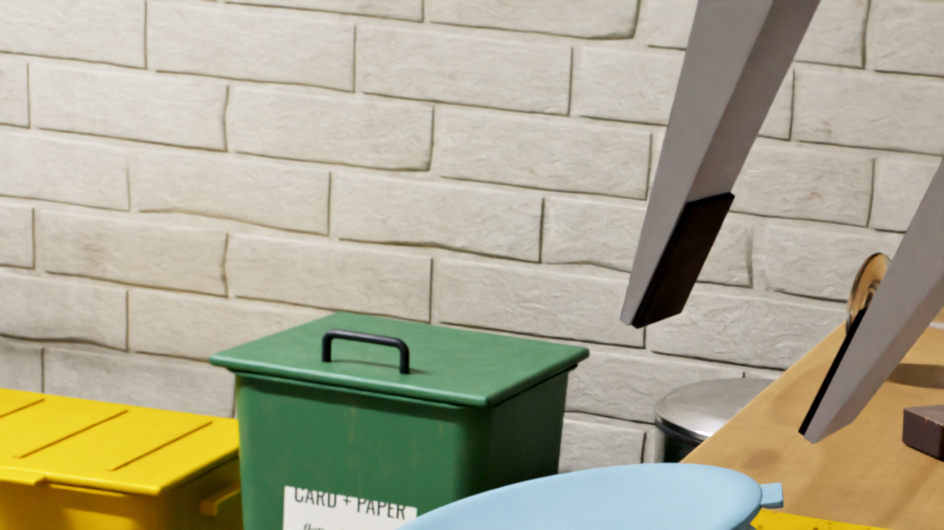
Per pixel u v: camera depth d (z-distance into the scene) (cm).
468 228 275.6
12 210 289.4
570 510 51.3
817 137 262.6
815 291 267.8
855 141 261.7
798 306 268.8
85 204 286.9
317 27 273.0
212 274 285.3
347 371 236.4
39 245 290.4
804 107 261.9
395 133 274.5
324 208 279.4
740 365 272.9
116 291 289.3
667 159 44.6
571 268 274.4
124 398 293.3
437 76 271.1
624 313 46.1
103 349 292.4
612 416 278.4
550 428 254.7
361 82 273.6
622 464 279.7
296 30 273.7
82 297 290.6
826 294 267.6
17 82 284.2
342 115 275.4
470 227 275.5
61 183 286.8
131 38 279.0
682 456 246.0
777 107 262.6
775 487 49.4
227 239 283.9
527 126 270.3
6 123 286.2
